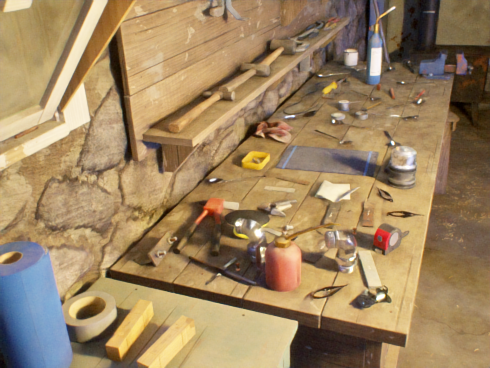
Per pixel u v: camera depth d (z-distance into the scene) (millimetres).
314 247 1407
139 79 1355
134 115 1355
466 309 2499
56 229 1196
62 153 1199
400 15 5272
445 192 3542
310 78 3065
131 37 1299
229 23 1823
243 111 2178
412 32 5296
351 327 1145
